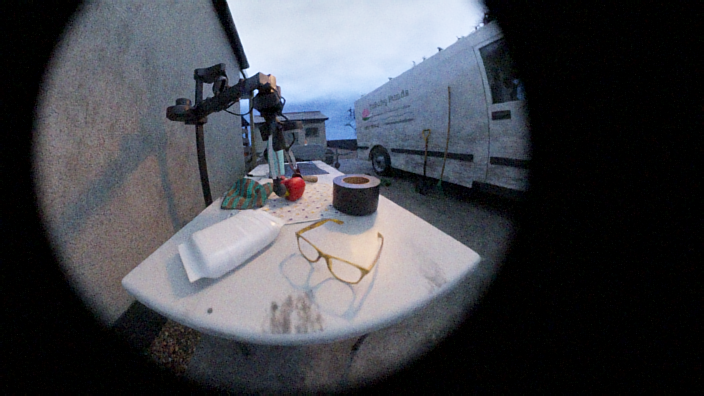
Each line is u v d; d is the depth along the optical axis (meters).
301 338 0.066
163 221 0.560
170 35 0.571
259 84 0.327
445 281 0.064
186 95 0.842
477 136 0.637
